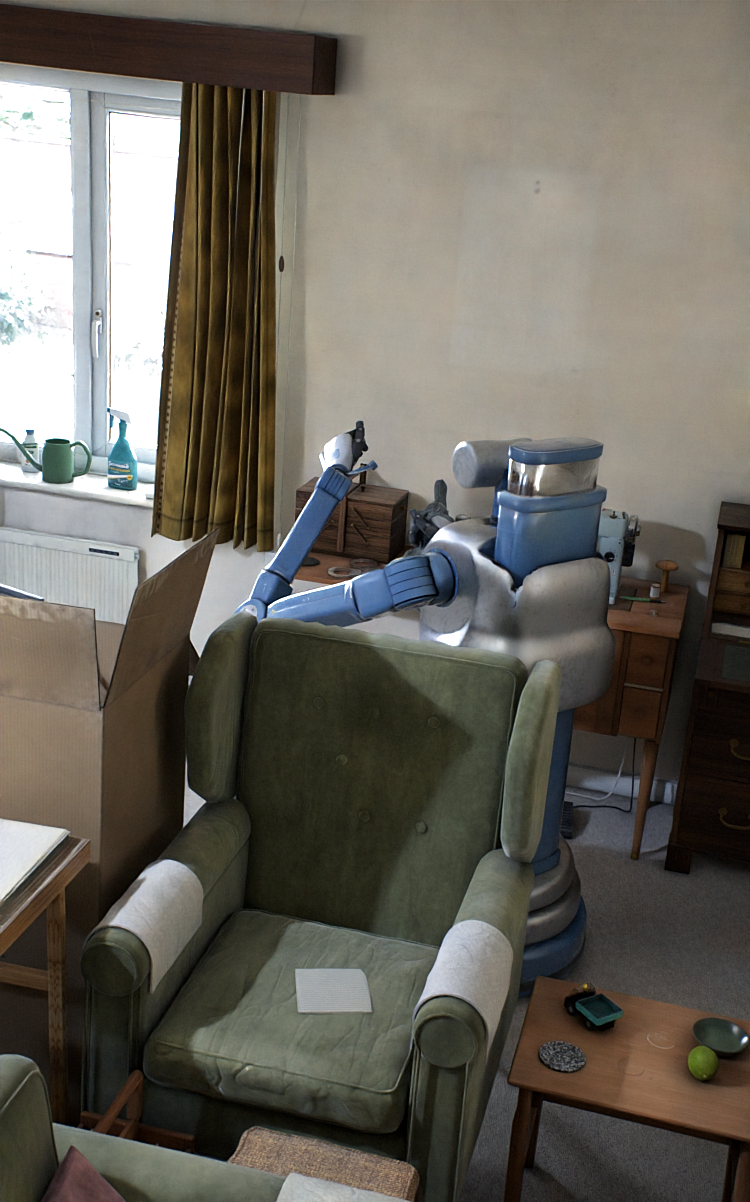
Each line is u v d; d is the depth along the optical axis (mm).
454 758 3250
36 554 5199
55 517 5202
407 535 4905
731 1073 2929
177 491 4844
